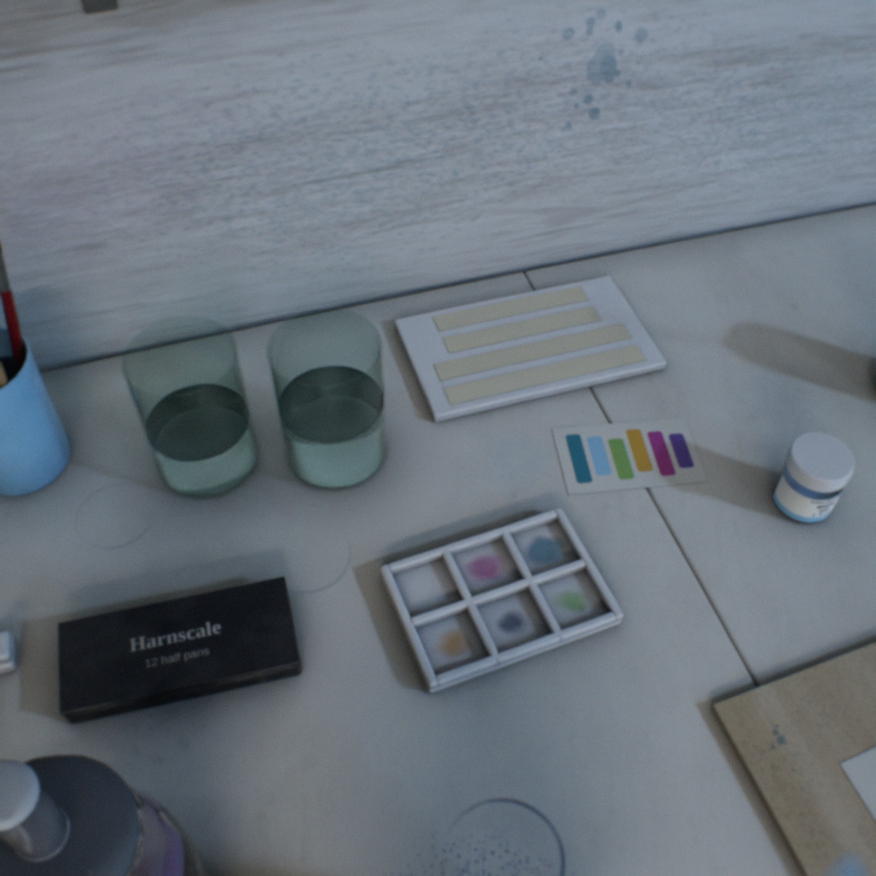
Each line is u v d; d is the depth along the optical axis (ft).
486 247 2.616
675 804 1.715
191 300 2.434
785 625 1.958
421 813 1.702
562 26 2.176
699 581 2.031
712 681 1.876
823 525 2.124
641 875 1.633
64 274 2.253
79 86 1.926
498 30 2.135
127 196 2.154
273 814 1.696
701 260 2.722
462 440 2.273
